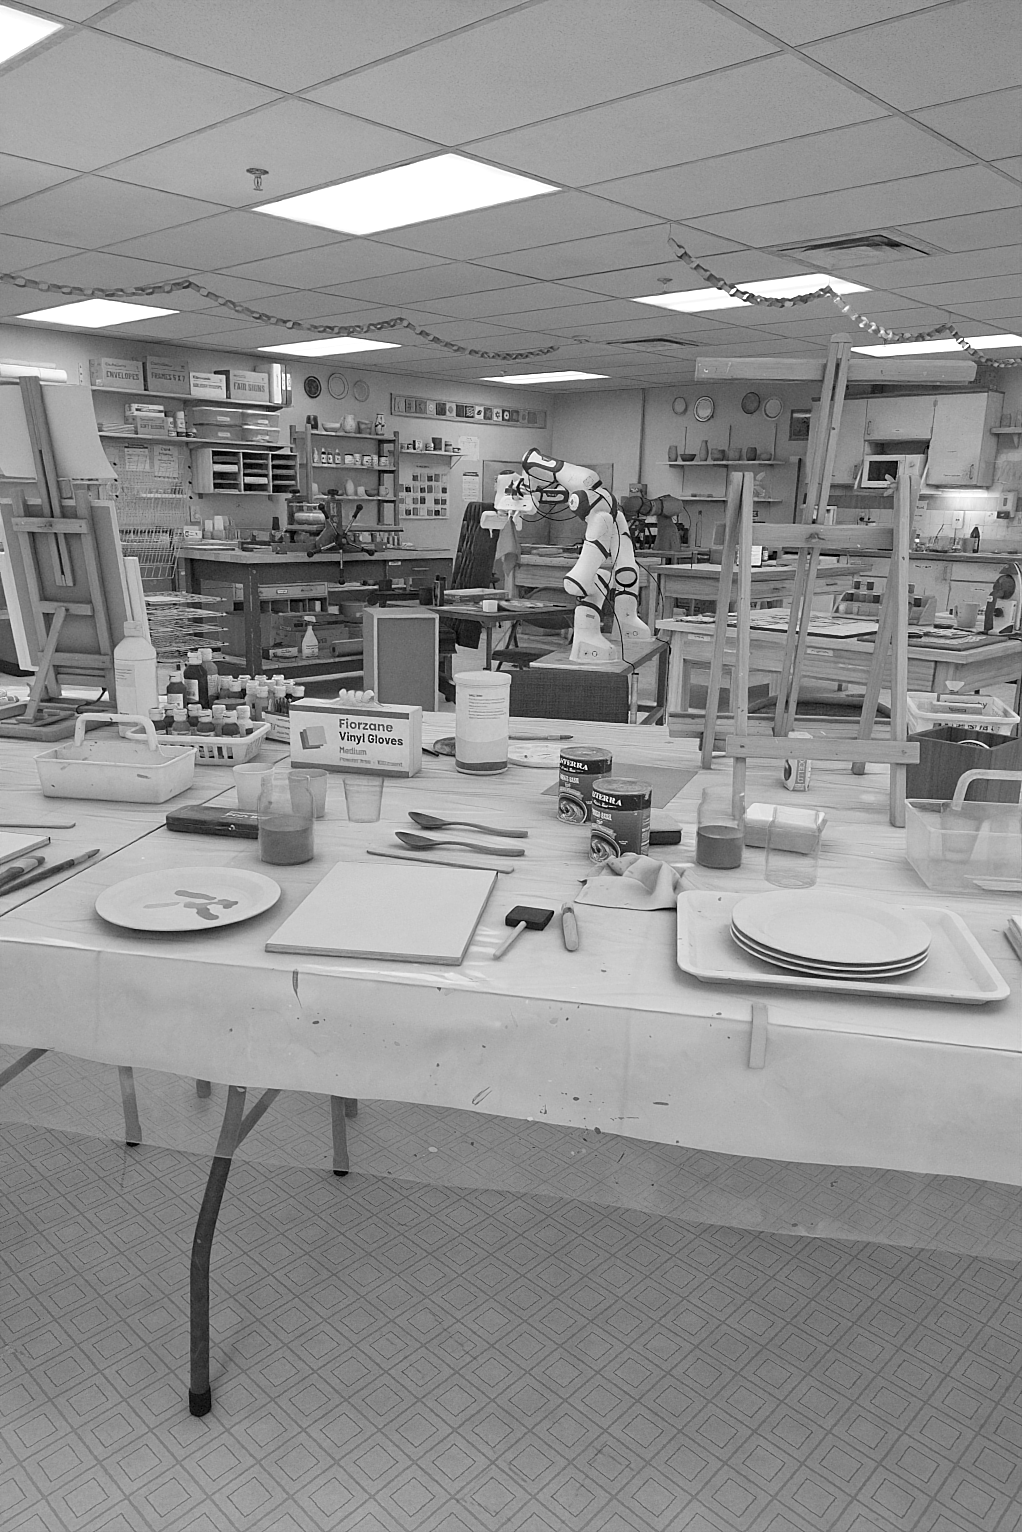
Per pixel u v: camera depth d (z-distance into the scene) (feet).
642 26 8.532
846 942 4.174
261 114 10.704
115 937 4.279
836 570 23.474
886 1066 3.601
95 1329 5.507
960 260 16.287
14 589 8.423
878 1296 5.859
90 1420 4.972
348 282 18.915
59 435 7.839
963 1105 3.573
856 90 9.737
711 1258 6.120
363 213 14.355
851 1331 5.606
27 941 4.226
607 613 29.590
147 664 7.641
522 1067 3.852
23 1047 8.262
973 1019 3.752
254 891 4.716
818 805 6.398
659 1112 3.791
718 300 19.885
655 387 34.807
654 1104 3.789
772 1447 4.908
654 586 28.825
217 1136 7.172
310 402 30.831
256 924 4.437
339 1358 5.354
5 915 4.474
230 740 6.875
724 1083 3.745
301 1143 7.114
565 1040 3.806
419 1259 6.057
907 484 6.165
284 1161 6.918
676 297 19.681
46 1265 5.952
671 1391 5.201
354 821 5.878
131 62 9.501
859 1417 5.081
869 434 29.237
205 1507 4.560
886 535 6.440
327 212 14.349
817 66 9.226
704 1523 4.538
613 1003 3.808
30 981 4.189
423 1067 3.942
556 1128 7.347
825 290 17.283
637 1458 4.835
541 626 19.664
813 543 6.499
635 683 9.057
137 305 21.869
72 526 7.972
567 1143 7.179
